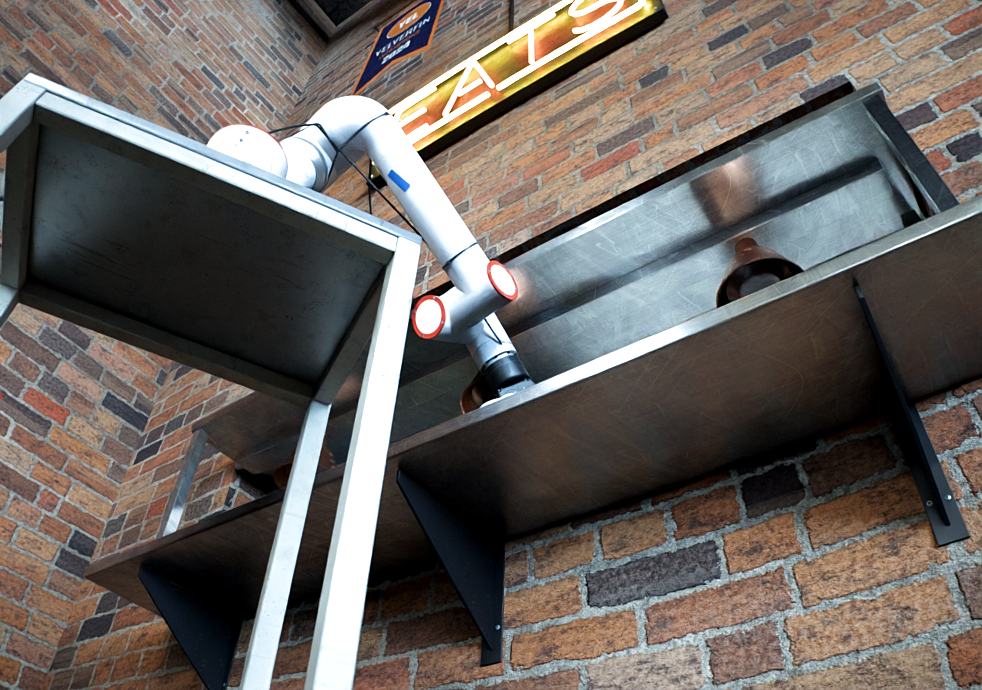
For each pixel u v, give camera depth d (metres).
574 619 1.099
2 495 2.051
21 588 1.991
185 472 1.804
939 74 1.329
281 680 1.383
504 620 1.174
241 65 4.003
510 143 2.236
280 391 0.951
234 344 0.926
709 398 0.988
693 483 1.125
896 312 0.860
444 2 3.818
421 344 1.645
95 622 1.960
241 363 0.939
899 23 1.496
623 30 2.167
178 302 0.876
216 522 1.295
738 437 1.048
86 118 0.674
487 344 1.386
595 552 1.154
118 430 2.503
